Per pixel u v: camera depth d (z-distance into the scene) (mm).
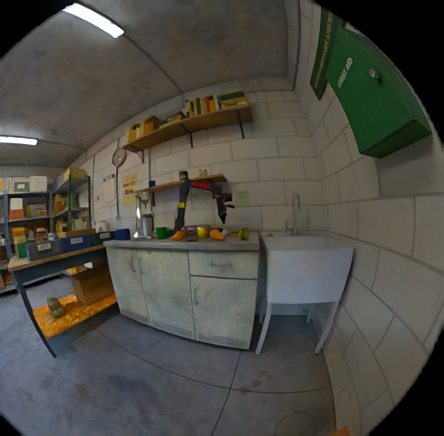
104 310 1529
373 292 332
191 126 1225
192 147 1399
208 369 790
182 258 939
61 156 2068
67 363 618
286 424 232
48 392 264
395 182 183
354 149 409
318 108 601
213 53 682
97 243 1284
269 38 359
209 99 1005
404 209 157
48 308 1014
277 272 722
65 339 878
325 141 708
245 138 1188
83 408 300
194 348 1017
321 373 472
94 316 1372
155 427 321
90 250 1162
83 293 1212
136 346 1015
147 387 617
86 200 2327
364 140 230
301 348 776
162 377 718
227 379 681
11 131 612
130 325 1304
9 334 500
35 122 835
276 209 1192
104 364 745
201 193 1447
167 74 964
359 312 404
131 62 683
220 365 816
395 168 161
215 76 1027
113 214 2011
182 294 982
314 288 644
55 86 530
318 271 624
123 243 1110
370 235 403
